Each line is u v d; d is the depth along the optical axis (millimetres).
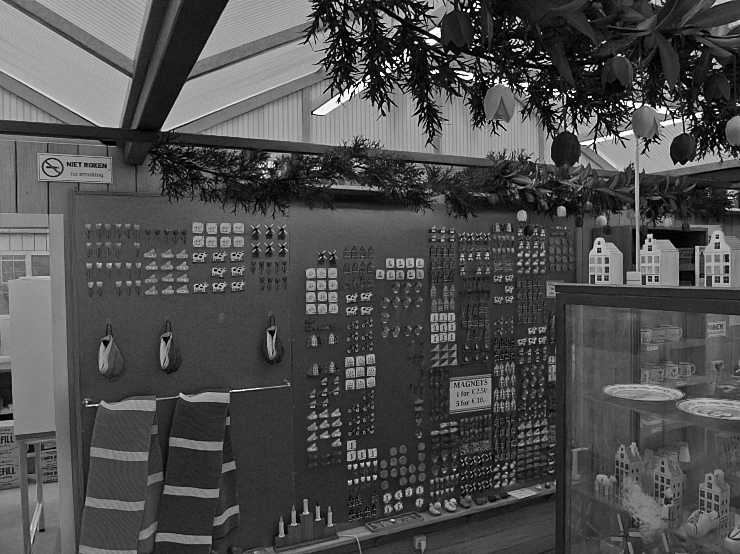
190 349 2726
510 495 3508
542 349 3685
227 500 2761
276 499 2923
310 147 2234
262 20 1662
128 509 2507
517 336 3598
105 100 2178
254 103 2888
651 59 976
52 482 5035
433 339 3317
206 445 2648
